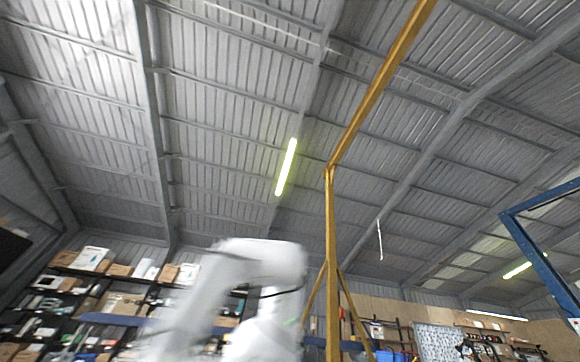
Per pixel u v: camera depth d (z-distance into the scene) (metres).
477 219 5.513
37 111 3.887
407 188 4.977
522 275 7.388
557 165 4.186
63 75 3.511
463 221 5.688
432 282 7.728
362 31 2.978
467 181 4.841
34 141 4.293
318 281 2.108
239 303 5.269
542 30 2.626
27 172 4.330
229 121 3.987
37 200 4.655
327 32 2.761
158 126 3.910
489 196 5.120
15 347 3.655
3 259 3.909
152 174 4.762
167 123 4.017
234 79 3.536
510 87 3.364
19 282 4.587
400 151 4.366
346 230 5.971
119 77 3.525
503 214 4.713
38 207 4.728
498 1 2.442
